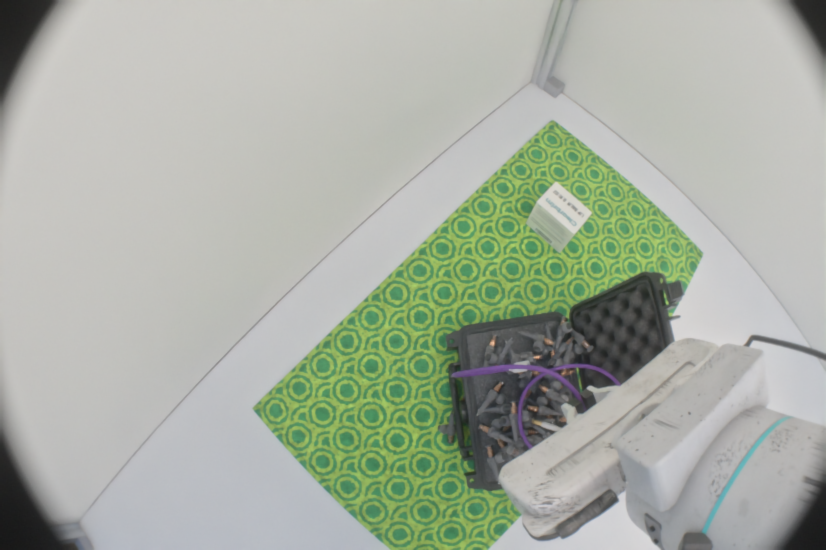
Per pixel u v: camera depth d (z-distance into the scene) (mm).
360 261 604
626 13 486
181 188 293
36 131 144
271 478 493
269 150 353
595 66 619
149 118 221
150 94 208
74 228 215
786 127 385
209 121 271
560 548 461
